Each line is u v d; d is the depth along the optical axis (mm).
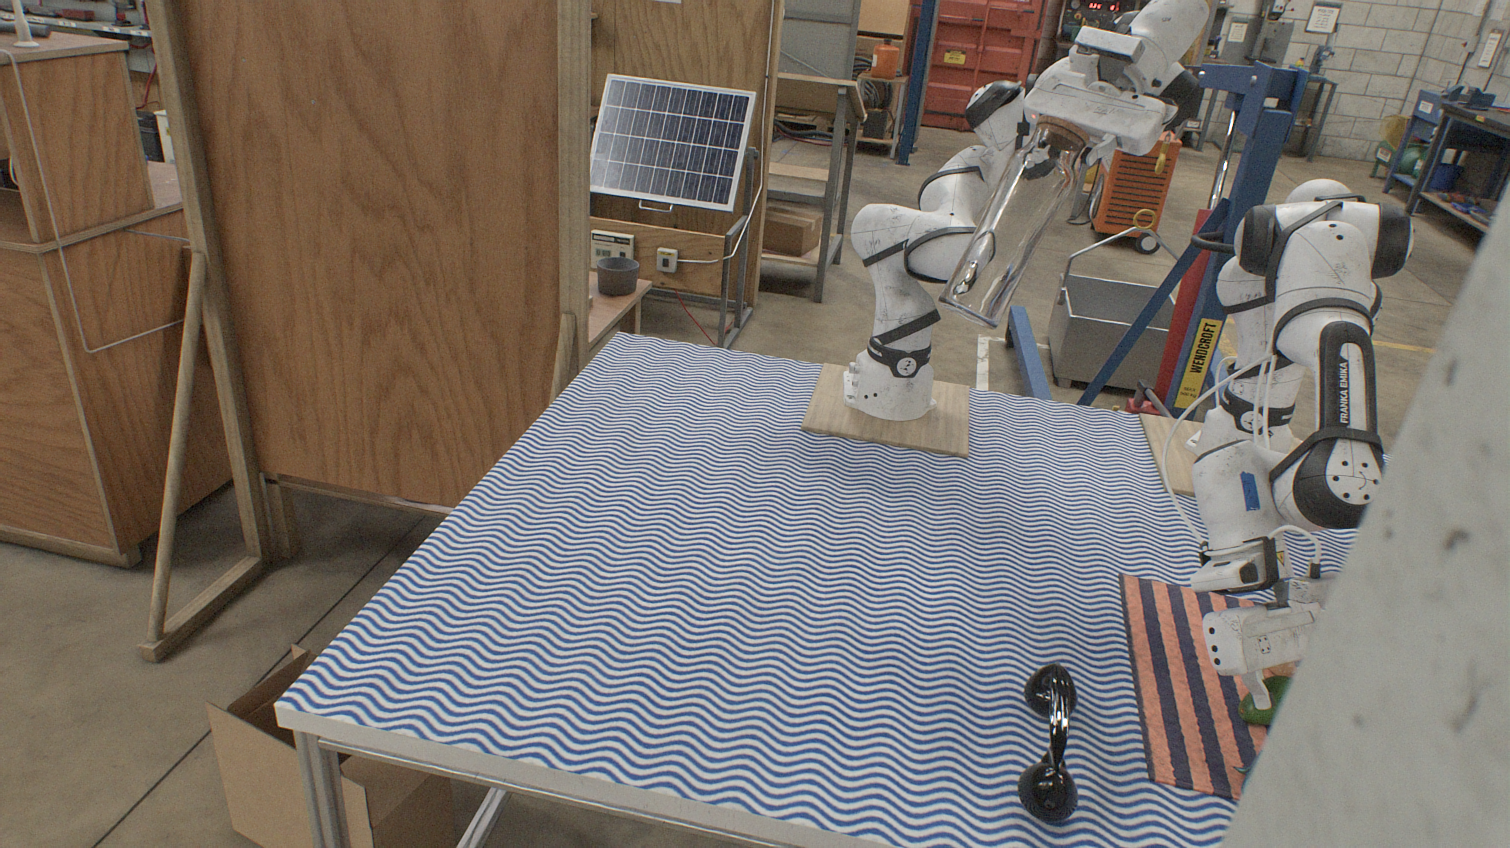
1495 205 7780
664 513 1516
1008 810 1051
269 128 2121
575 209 2001
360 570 2691
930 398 1903
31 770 2009
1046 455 1803
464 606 1276
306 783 1160
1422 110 8384
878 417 1859
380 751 1115
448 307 2219
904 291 1782
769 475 1649
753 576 1389
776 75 4336
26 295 2234
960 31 9519
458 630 1233
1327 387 1163
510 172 2045
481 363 2265
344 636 1205
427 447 2405
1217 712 1213
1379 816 113
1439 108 7579
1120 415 1990
